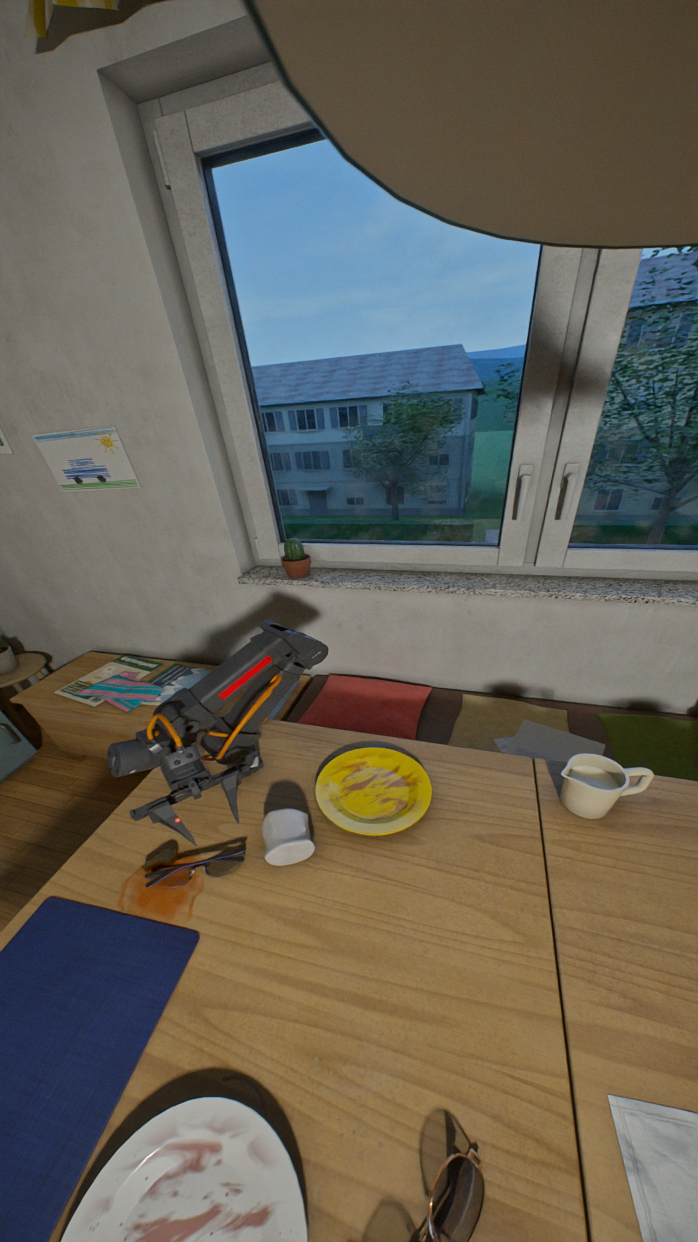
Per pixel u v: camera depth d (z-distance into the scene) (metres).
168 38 0.688
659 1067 0.419
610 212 0.179
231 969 0.516
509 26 0.107
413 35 0.097
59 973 0.522
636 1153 0.371
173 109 0.805
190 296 0.992
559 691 1.320
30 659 1.832
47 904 0.600
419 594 1.231
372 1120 0.399
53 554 1.535
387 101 0.108
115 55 0.715
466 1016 0.463
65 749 1.717
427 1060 0.433
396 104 0.110
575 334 0.856
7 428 1.245
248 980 0.505
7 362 1.115
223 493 1.221
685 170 0.168
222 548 1.315
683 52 0.131
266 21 0.076
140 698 1.452
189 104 0.795
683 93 0.142
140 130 0.829
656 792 0.711
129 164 0.814
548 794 0.721
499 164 0.145
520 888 0.583
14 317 1.036
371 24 0.089
